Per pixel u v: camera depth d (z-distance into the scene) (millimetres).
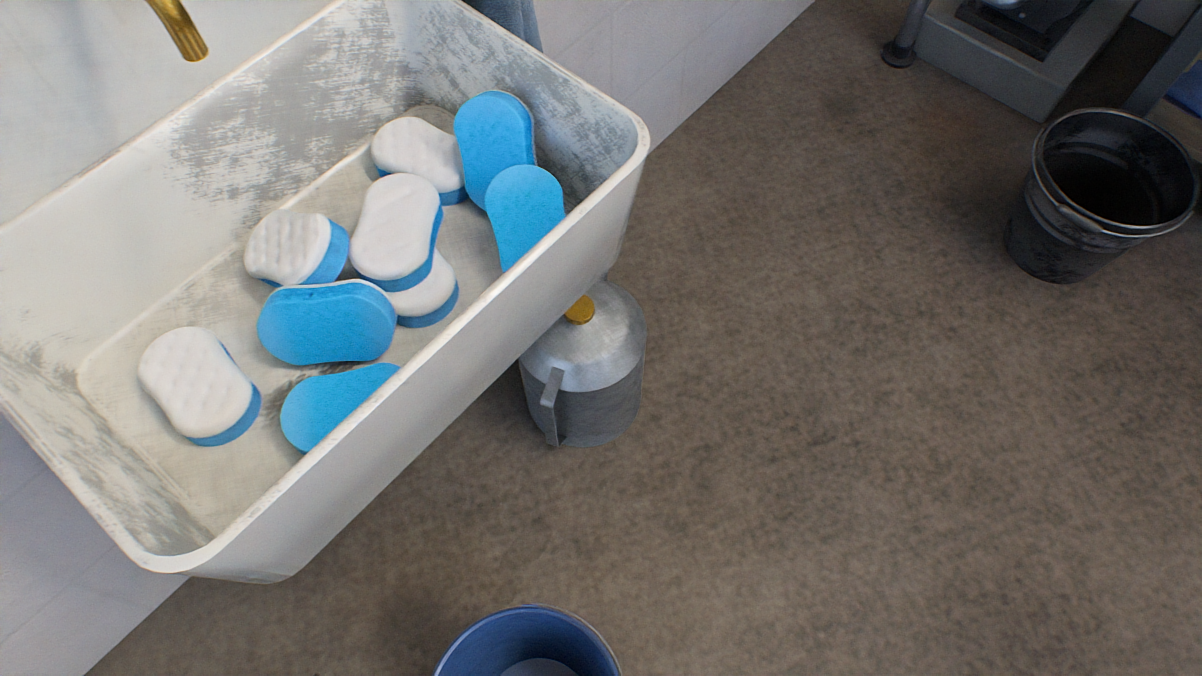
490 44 932
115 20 754
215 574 688
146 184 866
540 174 925
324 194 1035
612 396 1406
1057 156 1736
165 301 960
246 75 887
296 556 788
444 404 839
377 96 1044
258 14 867
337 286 875
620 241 957
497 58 940
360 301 861
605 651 1171
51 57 730
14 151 754
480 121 947
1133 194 1712
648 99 1758
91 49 753
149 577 1371
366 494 831
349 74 991
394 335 942
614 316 1359
